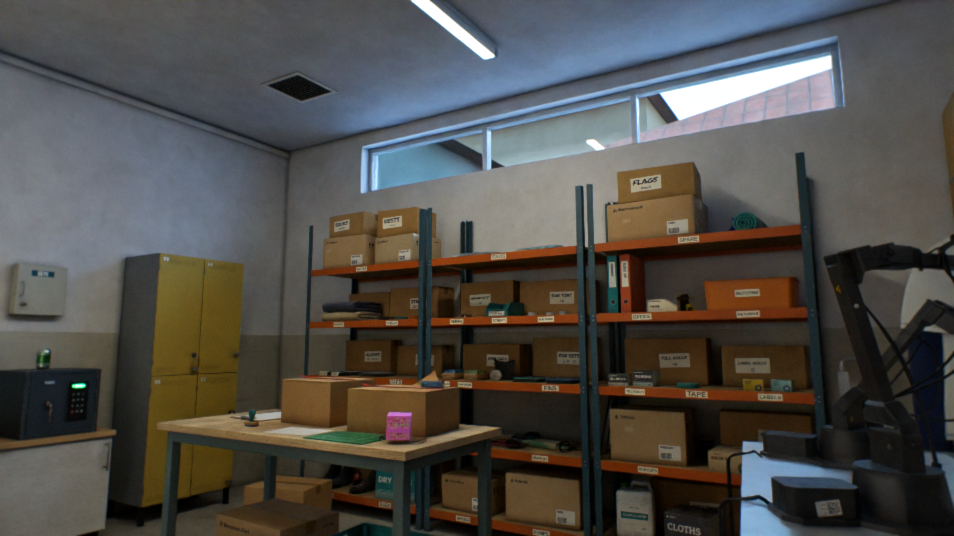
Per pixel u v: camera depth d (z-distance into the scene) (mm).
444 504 3575
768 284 2785
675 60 3605
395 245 4013
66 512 3258
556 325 3797
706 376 3109
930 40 2941
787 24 3251
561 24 3245
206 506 4103
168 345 3861
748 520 954
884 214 2957
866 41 3086
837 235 3053
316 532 2369
